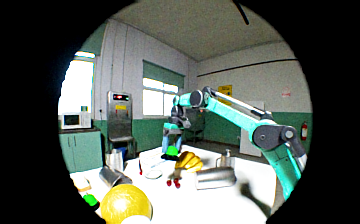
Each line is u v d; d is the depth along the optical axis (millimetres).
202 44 3366
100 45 1968
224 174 457
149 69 2905
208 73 4244
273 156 203
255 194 413
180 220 307
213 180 443
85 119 1629
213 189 463
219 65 3953
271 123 200
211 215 326
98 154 1665
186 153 678
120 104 2206
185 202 387
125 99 2276
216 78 4055
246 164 705
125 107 2288
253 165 685
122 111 2246
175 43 3343
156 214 326
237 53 3508
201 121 4063
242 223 283
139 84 2742
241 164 708
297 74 2454
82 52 1718
